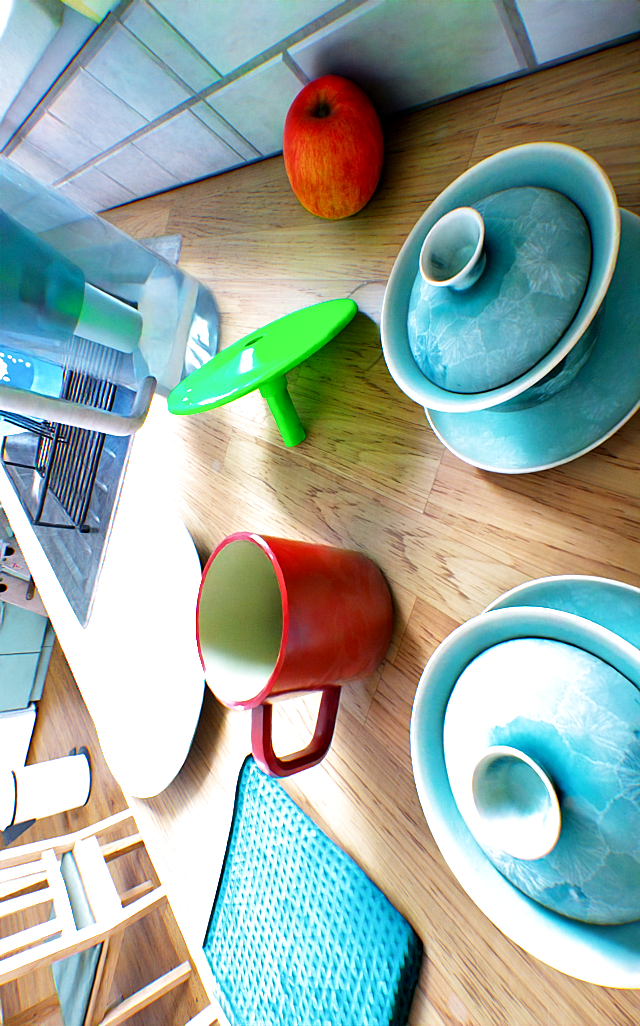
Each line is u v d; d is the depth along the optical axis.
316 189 0.303
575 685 0.135
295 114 0.289
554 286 0.155
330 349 0.343
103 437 0.623
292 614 0.207
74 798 2.588
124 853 2.071
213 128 0.419
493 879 0.152
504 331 0.162
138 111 0.440
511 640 0.159
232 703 0.225
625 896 0.121
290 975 0.286
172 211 0.587
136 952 2.090
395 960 0.237
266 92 0.346
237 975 0.321
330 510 0.323
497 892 0.149
